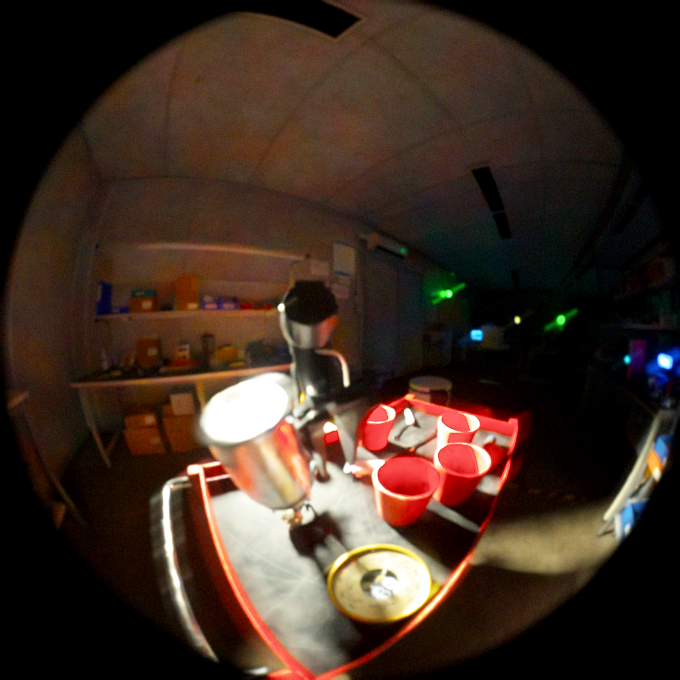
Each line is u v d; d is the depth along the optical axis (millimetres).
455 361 5007
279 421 154
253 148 1281
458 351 4929
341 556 174
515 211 1907
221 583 289
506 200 1748
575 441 874
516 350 3242
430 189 2013
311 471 307
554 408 1654
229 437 131
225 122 820
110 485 448
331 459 435
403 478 301
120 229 983
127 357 1093
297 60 356
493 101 424
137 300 1130
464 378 3719
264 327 2315
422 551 166
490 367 4473
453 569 116
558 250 2425
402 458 305
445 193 2053
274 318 2392
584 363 2463
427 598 79
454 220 2752
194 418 1360
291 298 204
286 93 678
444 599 239
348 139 1310
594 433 765
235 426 147
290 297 205
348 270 3099
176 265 1559
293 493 172
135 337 1312
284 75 485
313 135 1236
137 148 530
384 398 2941
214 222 1758
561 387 2234
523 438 1331
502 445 388
